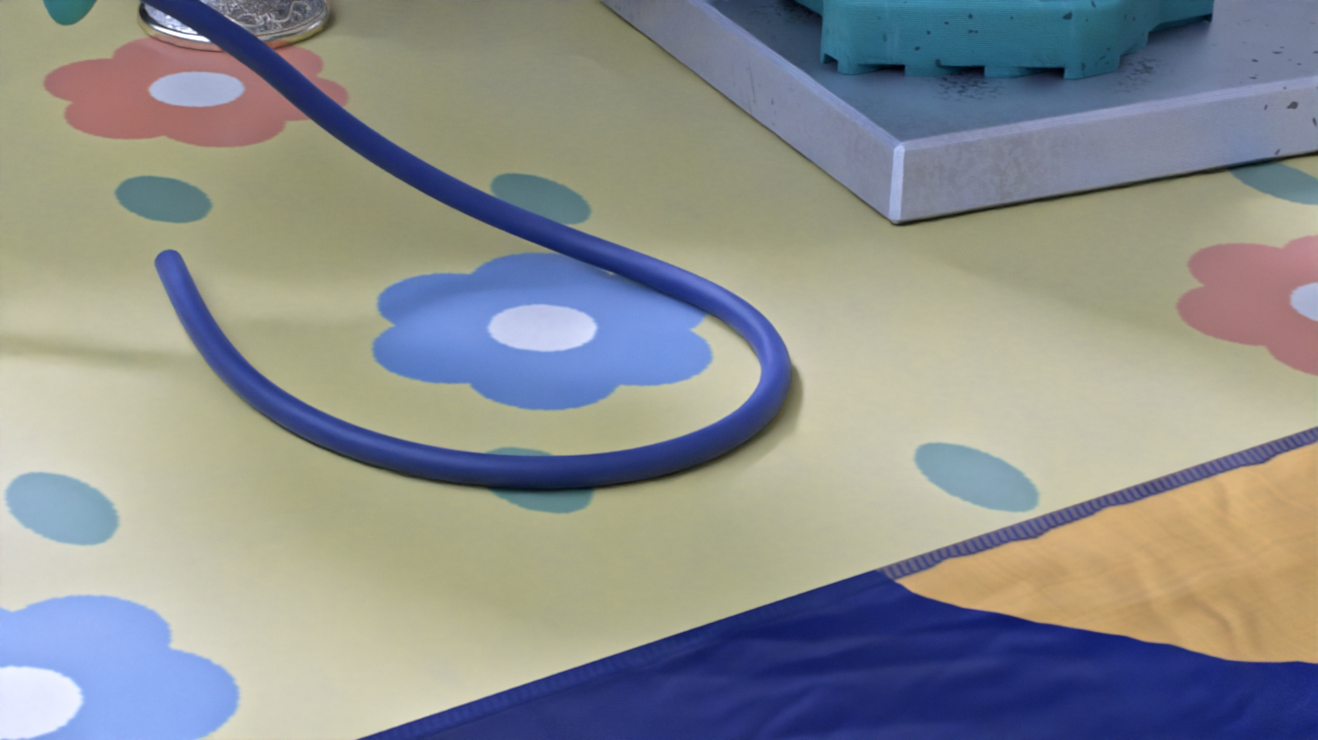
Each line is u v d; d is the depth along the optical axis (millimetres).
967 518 534
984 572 517
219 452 547
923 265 622
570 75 704
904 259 624
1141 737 475
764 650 494
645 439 555
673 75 706
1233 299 613
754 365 582
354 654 491
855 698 483
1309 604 511
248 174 651
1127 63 671
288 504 531
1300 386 581
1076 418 567
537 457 537
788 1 698
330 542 521
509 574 514
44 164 653
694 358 584
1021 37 658
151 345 582
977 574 516
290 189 645
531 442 553
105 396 564
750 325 586
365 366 577
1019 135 640
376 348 583
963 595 510
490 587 510
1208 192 658
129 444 548
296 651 491
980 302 608
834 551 523
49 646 490
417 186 609
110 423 555
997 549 524
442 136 672
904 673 489
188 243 621
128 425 554
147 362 576
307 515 528
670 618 503
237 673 485
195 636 494
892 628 501
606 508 534
